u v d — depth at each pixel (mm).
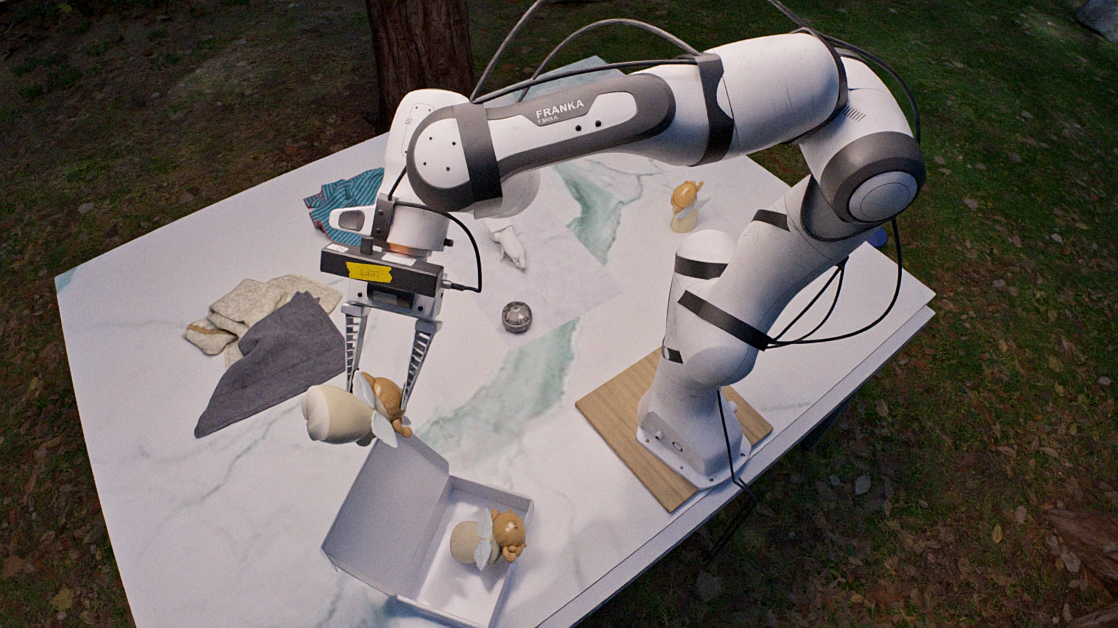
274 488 1032
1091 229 2741
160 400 1135
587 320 1289
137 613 877
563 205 1519
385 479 897
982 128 3269
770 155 3000
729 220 1498
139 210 2673
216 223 1460
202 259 1381
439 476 979
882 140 539
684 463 1061
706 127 553
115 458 1050
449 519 1008
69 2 4250
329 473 1055
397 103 2619
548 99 540
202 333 1232
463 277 1359
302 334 1207
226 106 3222
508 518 911
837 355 1241
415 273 604
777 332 1278
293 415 1127
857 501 1859
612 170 1612
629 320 1291
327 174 1584
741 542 1779
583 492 1047
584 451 1097
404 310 685
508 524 902
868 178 544
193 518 988
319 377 1178
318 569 946
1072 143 3239
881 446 1981
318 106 3215
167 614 881
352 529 836
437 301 696
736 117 548
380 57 2490
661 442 1084
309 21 3880
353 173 1588
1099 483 1869
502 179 555
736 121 550
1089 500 1829
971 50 3924
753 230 762
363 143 1673
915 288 1367
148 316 1268
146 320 1261
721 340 774
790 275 736
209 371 1183
